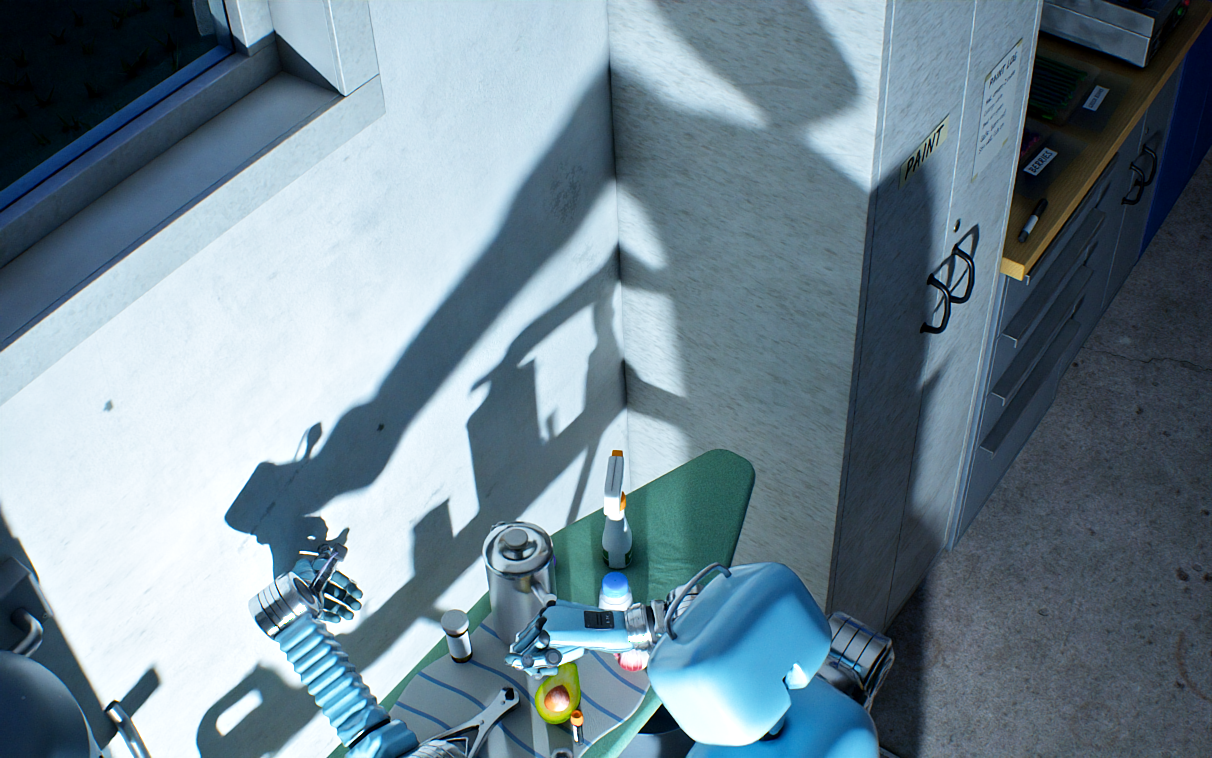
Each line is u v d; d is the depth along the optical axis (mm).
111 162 1607
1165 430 3611
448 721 2116
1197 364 3771
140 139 1630
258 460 1886
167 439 1724
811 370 2323
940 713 3074
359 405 2024
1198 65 3735
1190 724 3000
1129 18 3114
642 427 2715
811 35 1914
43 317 1473
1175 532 3377
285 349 1843
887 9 1818
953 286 2544
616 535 2251
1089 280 3320
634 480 2841
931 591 3306
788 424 2442
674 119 2175
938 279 2452
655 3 2054
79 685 1758
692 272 2362
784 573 1542
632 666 2134
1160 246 4119
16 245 1539
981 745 3010
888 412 2516
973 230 2513
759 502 2627
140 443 1687
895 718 3074
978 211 2494
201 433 1771
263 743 2159
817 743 1595
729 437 2566
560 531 2363
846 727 1613
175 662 1904
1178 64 3497
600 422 2656
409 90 1837
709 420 2573
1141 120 3357
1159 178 3839
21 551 1588
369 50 1725
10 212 1532
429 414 2180
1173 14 3214
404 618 2360
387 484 2162
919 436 2753
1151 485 3486
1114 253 3685
